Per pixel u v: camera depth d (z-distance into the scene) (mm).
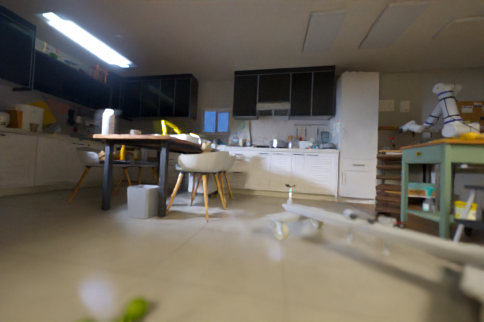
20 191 2261
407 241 842
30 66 2437
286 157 2947
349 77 2831
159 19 2268
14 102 2533
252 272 829
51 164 2526
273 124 3573
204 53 2922
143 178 3314
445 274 887
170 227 1355
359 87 2799
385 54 2738
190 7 2072
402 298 703
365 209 2325
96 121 3699
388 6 1908
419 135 3098
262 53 2852
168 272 799
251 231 1350
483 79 2953
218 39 2580
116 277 749
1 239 1037
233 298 661
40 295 633
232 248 1059
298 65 3137
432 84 3086
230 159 2217
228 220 1593
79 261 852
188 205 2090
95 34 2595
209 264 879
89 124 3410
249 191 3091
